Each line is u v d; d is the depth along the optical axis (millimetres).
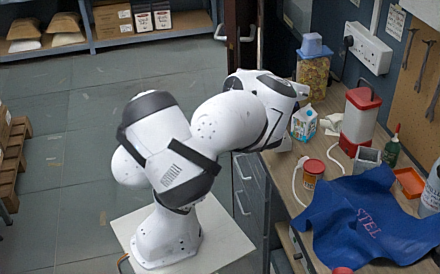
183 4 4141
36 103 3139
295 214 1120
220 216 1335
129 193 2375
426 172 1211
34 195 2377
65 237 2136
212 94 3165
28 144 2748
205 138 729
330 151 1318
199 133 729
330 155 1303
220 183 2421
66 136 2806
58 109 3065
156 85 3290
